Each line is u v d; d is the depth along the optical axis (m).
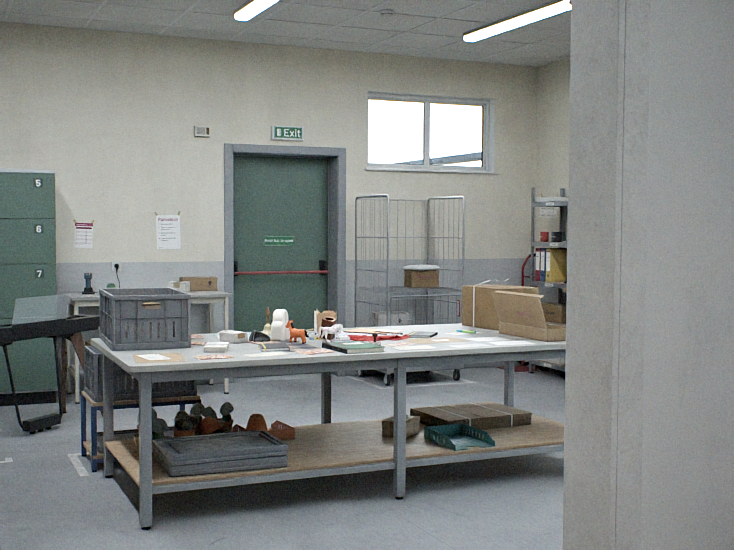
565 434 1.919
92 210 8.333
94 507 4.946
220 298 8.244
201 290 8.513
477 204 9.848
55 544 4.370
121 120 8.392
